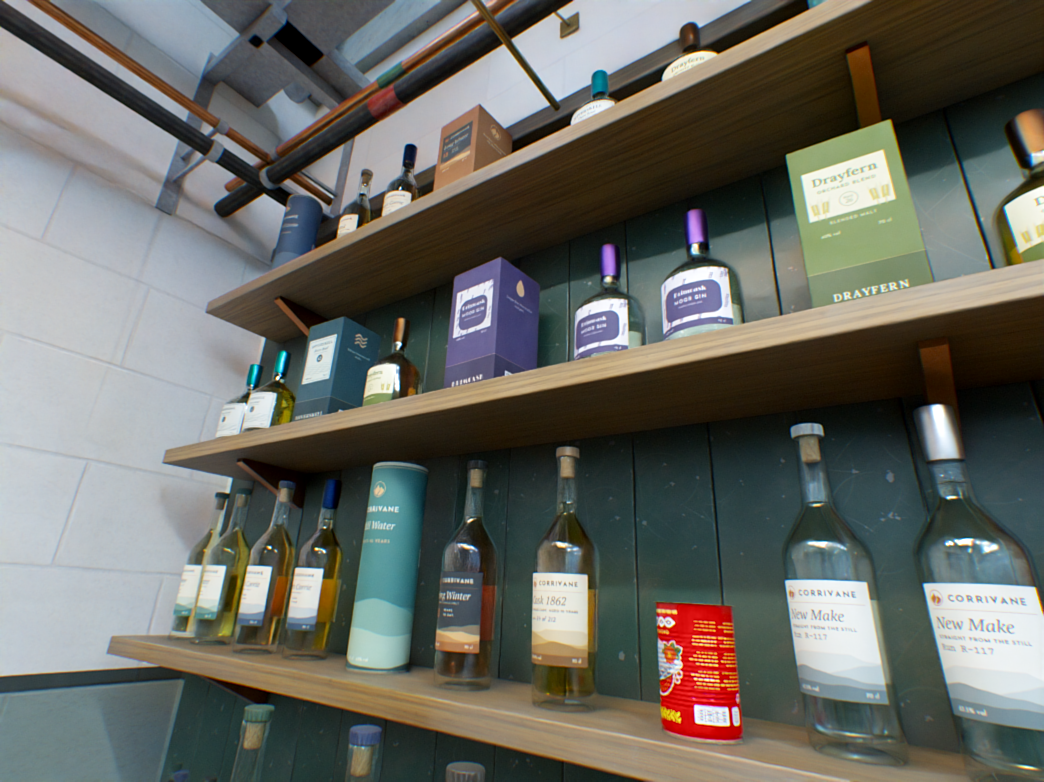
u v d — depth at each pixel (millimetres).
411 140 1545
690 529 742
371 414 878
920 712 555
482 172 920
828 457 676
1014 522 562
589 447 874
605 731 521
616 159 849
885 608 597
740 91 726
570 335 969
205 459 1194
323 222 1643
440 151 1126
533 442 922
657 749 490
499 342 856
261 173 1477
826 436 685
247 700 1093
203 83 1652
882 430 652
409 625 852
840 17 630
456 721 613
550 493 887
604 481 839
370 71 1855
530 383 712
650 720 581
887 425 651
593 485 848
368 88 1303
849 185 615
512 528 907
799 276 770
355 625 836
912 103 729
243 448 1079
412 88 1183
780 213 817
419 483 920
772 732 559
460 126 1110
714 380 636
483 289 907
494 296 884
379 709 679
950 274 665
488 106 1382
